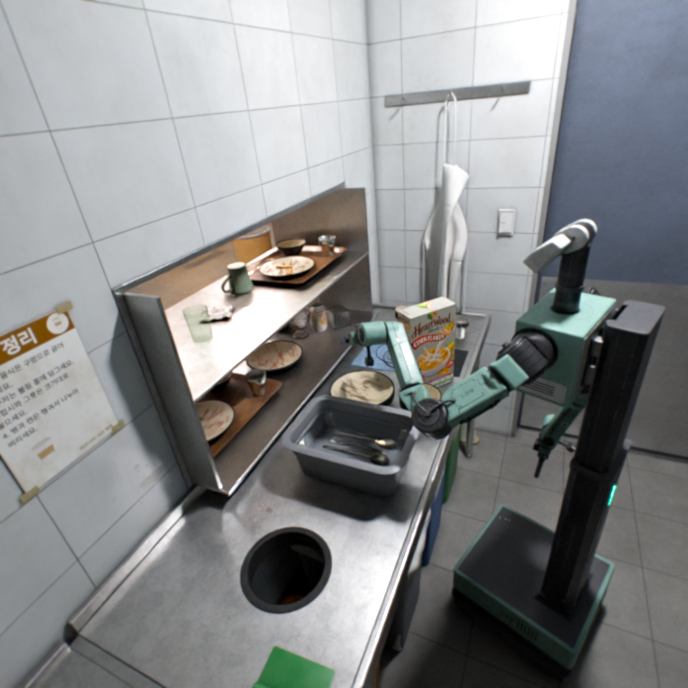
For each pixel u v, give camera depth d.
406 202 2.109
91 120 0.818
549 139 1.742
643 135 1.690
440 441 1.303
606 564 1.564
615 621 1.620
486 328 1.888
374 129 2.005
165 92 0.959
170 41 0.953
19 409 0.768
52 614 0.883
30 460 0.797
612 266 1.959
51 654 0.875
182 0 0.967
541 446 1.611
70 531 0.895
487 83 1.737
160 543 1.099
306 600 0.934
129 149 0.898
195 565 1.035
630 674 1.473
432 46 1.754
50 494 0.845
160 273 1.009
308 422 1.305
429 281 2.252
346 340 1.336
